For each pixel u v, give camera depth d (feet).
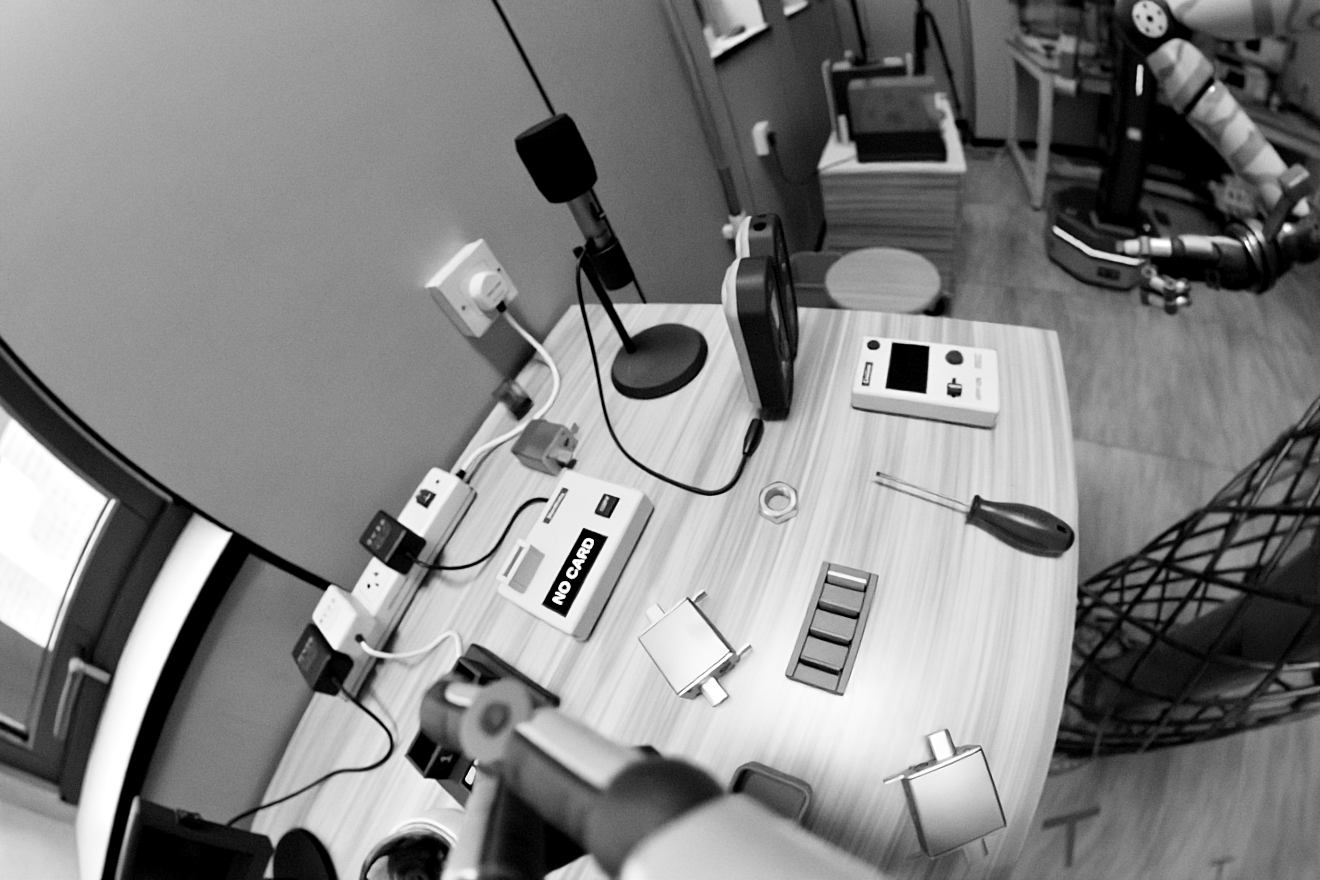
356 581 1.375
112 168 0.522
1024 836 0.416
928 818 0.477
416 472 1.554
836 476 1.043
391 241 1.312
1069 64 2.689
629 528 1.089
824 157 4.081
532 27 1.528
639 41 2.136
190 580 0.947
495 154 1.574
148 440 0.769
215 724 0.890
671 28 2.365
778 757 0.712
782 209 4.665
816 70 5.644
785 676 0.809
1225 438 2.213
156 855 0.333
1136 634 2.032
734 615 0.933
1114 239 3.354
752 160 3.764
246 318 0.970
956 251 3.865
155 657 0.797
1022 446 0.871
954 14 5.607
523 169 1.709
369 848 0.788
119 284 0.635
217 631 0.943
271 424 1.082
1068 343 3.769
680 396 1.415
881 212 3.985
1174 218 3.809
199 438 0.898
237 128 0.791
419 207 1.367
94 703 0.751
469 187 1.517
